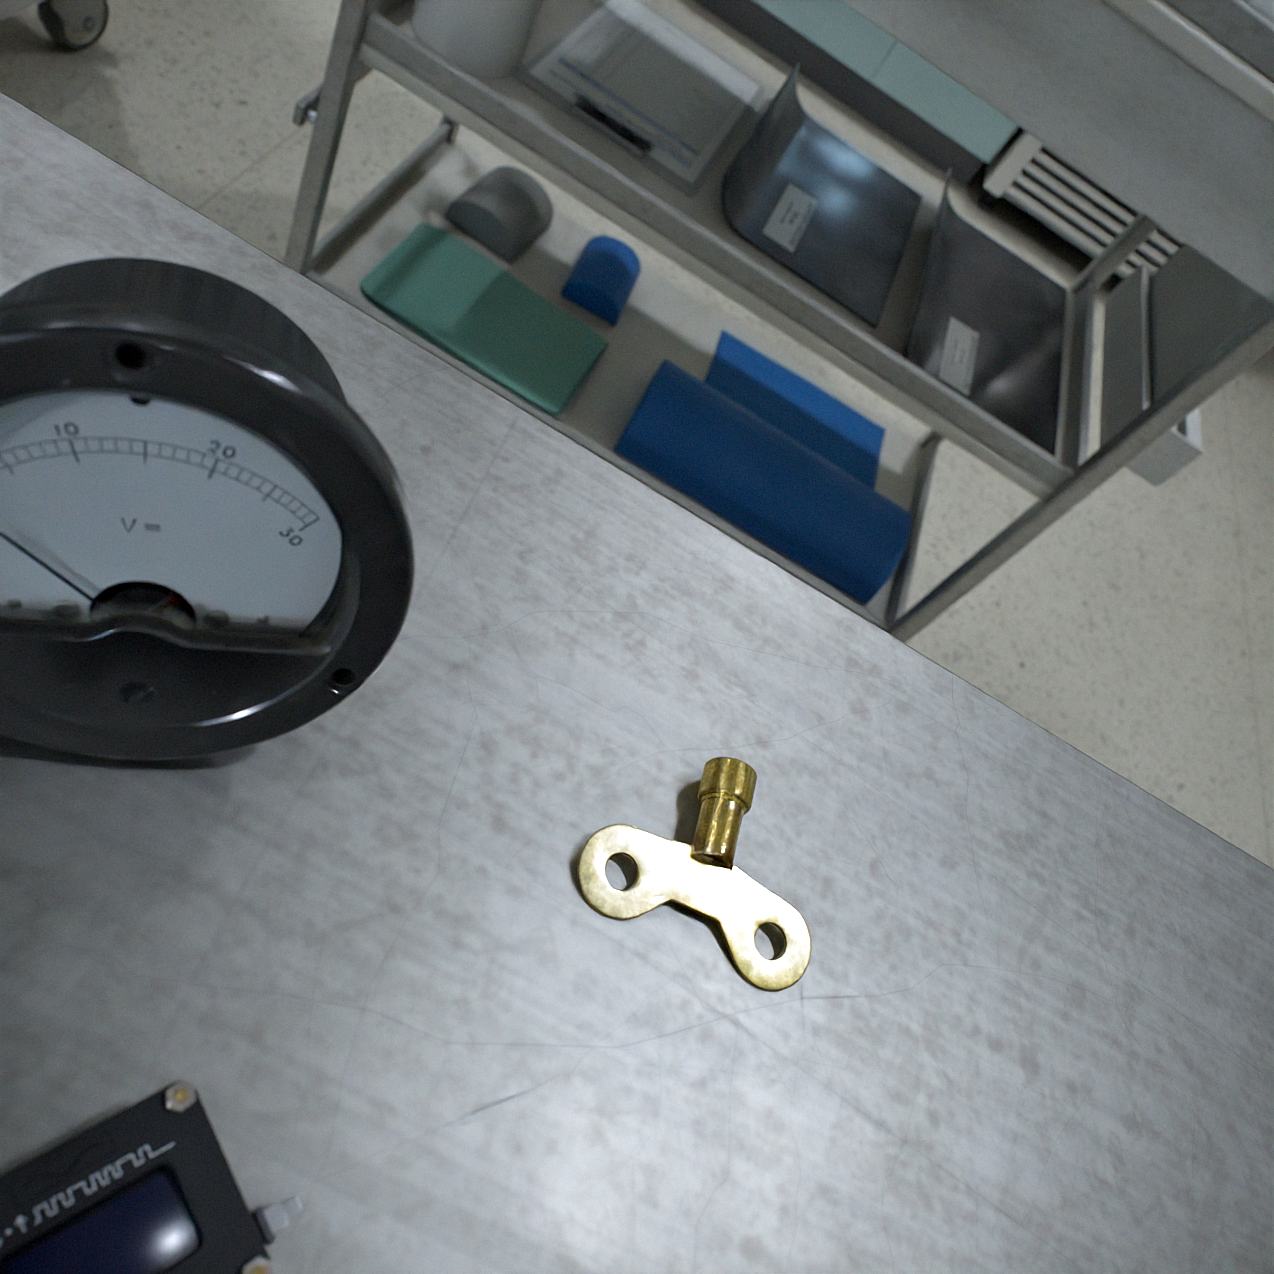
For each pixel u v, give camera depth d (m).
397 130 1.819
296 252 1.240
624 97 1.197
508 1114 0.197
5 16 1.366
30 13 1.589
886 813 0.275
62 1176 0.153
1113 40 0.848
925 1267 0.216
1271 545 2.390
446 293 1.373
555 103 1.132
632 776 0.248
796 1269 0.205
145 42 1.663
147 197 0.277
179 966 0.187
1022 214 2.752
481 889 0.218
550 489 0.284
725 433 1.371
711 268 1.102
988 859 0.282
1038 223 2.766
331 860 0.208
